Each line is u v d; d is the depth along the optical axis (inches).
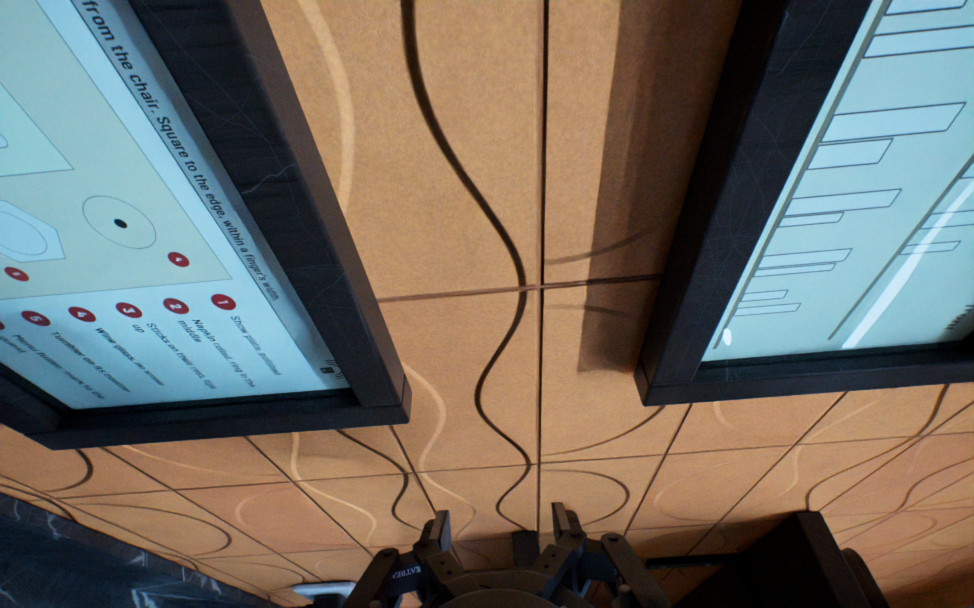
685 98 5.61
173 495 14.48
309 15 4.79
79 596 18.70
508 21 4.91
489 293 8.08
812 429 12.77
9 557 16.27
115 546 17.14
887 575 29.50
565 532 9.15
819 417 12.24
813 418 12.27
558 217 6.89
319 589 23.95
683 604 32.14
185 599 23.32
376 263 7.44
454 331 8.85
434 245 7.20
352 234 6.97
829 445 13.64
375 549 20.07
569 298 8.27
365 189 6.39
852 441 13.49
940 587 33.90
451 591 7.08
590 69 5.31
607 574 8.60
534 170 6.27
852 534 21.46
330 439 12.03
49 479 13.20
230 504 15.27
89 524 16.17
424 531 10.09
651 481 15.27
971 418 12.66
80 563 17.61
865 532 21.29
